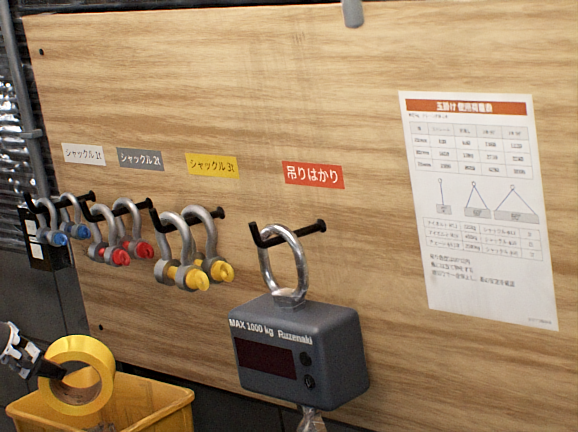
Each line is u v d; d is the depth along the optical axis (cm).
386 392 198.2
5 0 247.3
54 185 257.2
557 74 158.7
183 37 206.4
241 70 199.1
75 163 239.0
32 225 256.2
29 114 253.0
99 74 225.3
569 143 160.5
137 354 243.9
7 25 248.1
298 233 193.1
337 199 192.8
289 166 198.0
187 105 210.9
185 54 207.3
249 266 212.3
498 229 172.7
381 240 188.9
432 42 170.9
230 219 212.0
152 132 219.7
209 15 200.4
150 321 237.5
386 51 177.1
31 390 289.6
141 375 255.9
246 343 196.4
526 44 160.5
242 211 209.2
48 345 278.1
